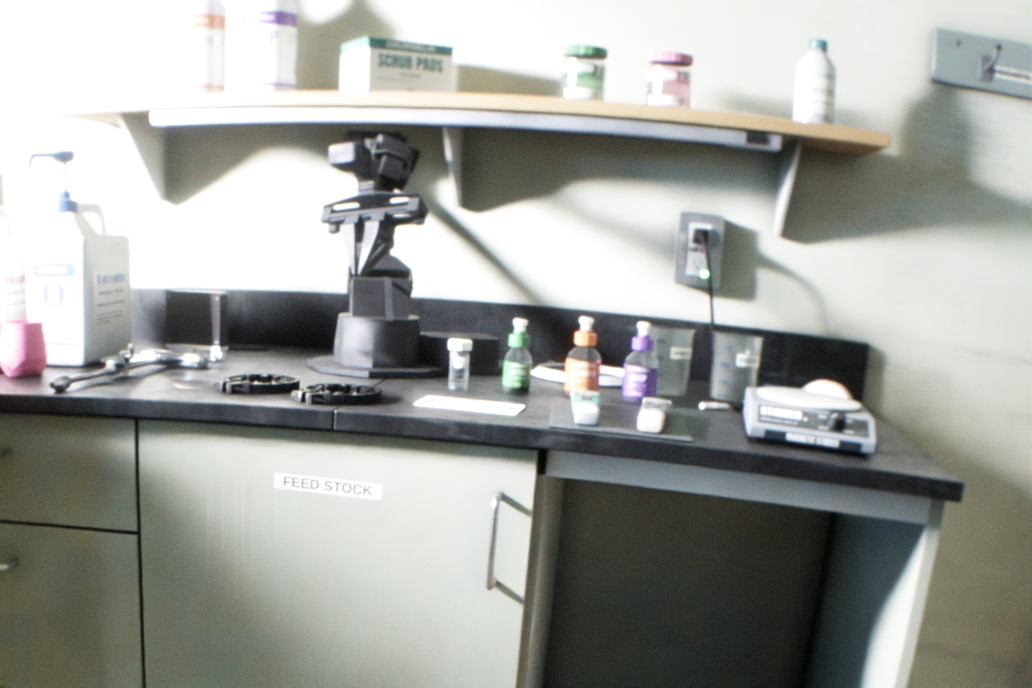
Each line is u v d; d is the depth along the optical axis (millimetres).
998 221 1553
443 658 1436
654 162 1684
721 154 1648
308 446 1375
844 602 1636
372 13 1703
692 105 1629
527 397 1485
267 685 1520
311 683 1501
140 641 1548
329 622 1460
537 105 1492
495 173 1762
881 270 1645
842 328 1701
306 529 1418
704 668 1970
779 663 1927
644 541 1913
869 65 1519
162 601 1514
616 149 1692
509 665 1415
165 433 1418
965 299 1620
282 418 1349
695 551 1894
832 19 1507
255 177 1869
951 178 1551
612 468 1303
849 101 1553
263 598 1472
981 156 1521
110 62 1846
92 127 1903
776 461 1207
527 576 1368
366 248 1411
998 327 1619
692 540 1888
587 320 1452
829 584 1764
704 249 1611
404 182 1435
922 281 1631
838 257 1658
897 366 1697
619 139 1684
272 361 1745
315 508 1404
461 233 1817
